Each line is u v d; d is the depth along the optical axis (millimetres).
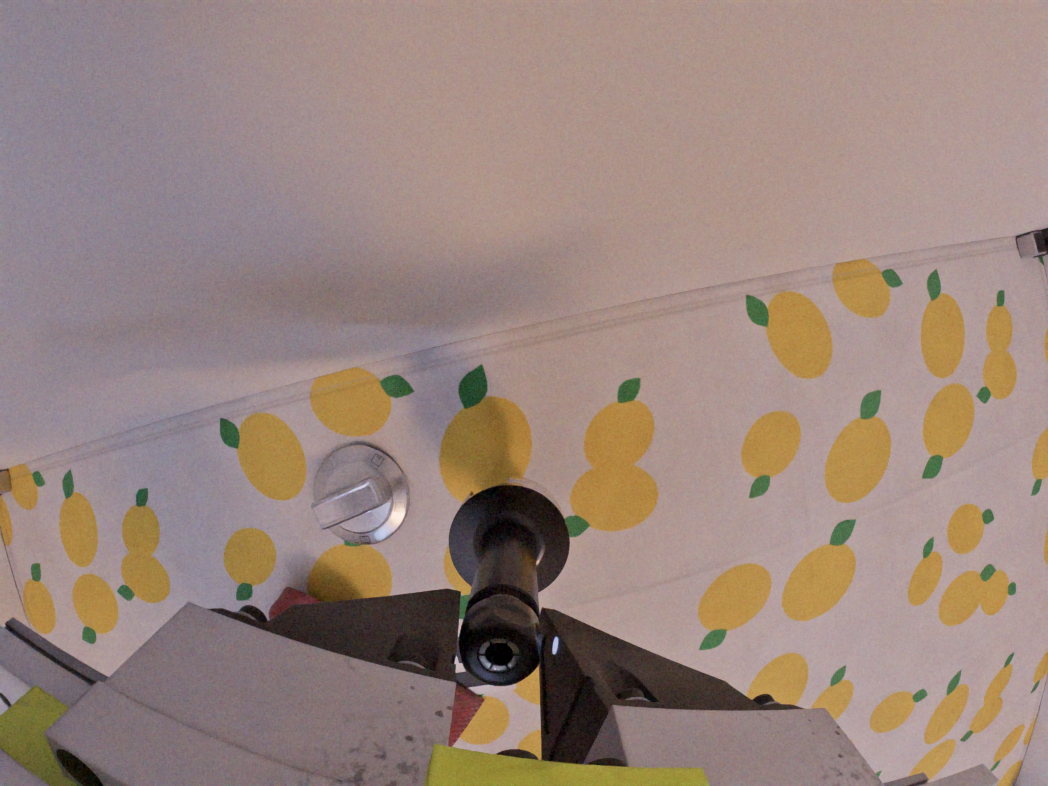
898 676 231
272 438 242
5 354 68
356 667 56
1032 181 98
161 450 244
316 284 97
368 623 77
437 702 53
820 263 223
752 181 88
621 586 237
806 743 52
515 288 149
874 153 77
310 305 111
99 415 169
